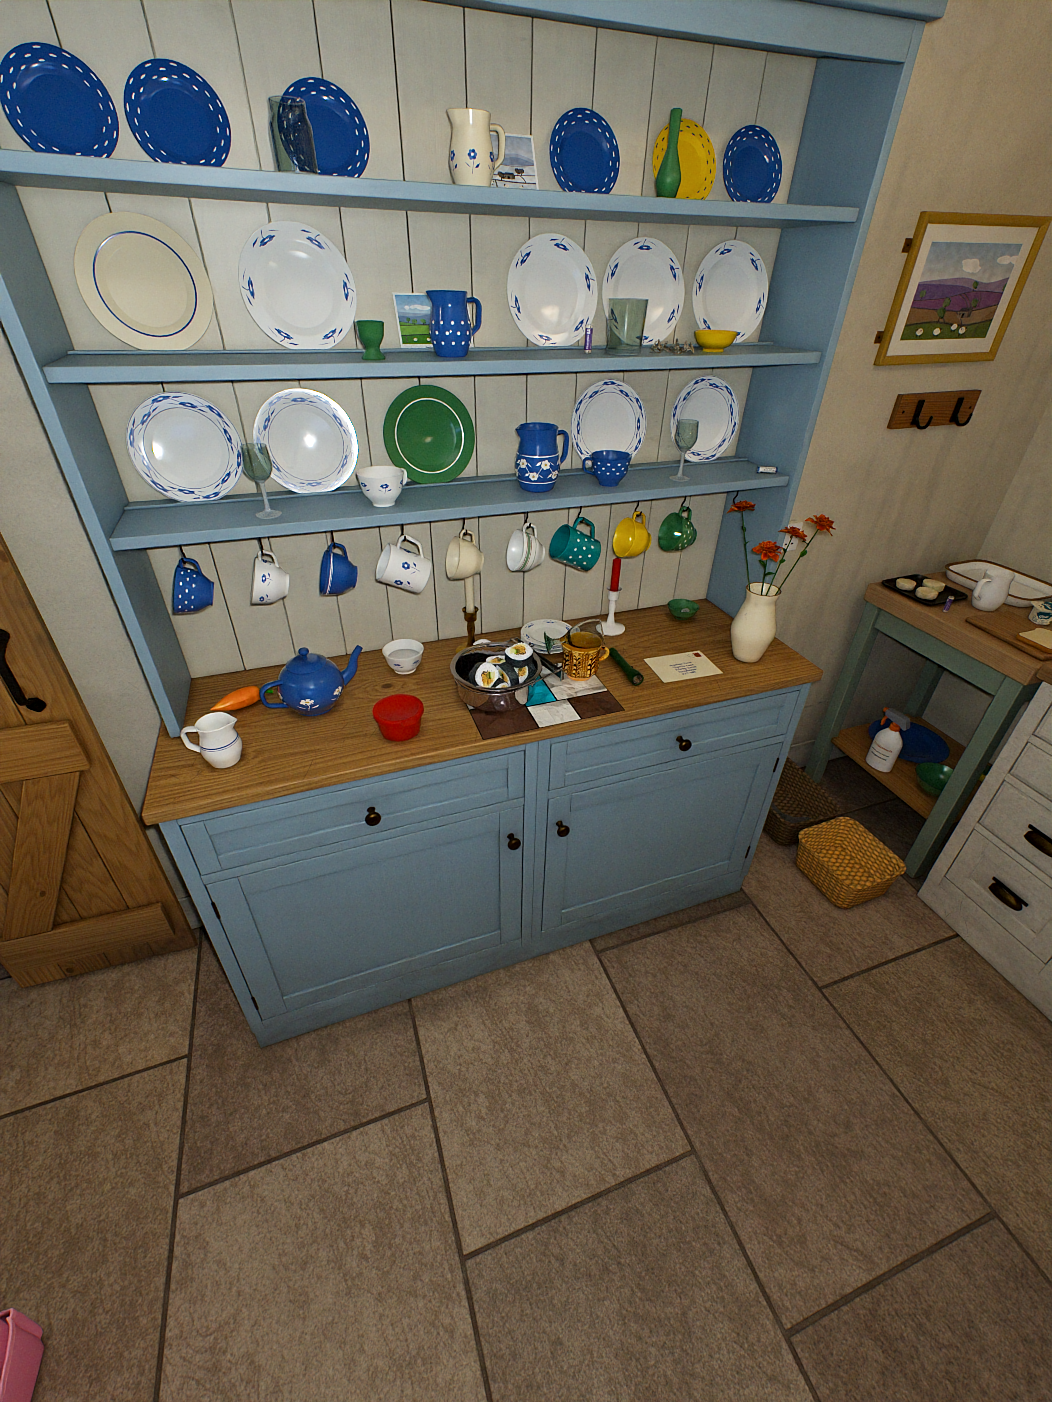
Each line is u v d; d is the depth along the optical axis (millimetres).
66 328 1056
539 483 1308
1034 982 1731
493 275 1227
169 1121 1472
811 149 1268
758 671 1529
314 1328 1193
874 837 2079
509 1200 1356
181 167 848
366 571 1463
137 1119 1475
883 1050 1634
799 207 1151
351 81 1015
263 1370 1149
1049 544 2016
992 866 1786
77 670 1381
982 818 1782
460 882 1525
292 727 1309
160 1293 1232
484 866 1523
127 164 830
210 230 1052
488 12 1028
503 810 1431
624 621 1740
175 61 937
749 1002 1731
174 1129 1458
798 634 2137
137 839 1568
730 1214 1344
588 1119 1486
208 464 1212
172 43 931
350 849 1328
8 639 1221
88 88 917
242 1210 1336
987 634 1753
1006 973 1803
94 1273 1255
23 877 1508
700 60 1160
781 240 1376
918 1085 1566
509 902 1627
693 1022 1682
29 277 934
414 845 1388
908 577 2061
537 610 1688
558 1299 1230
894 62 1070
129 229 1012
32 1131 1454
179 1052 1599
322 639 1517
